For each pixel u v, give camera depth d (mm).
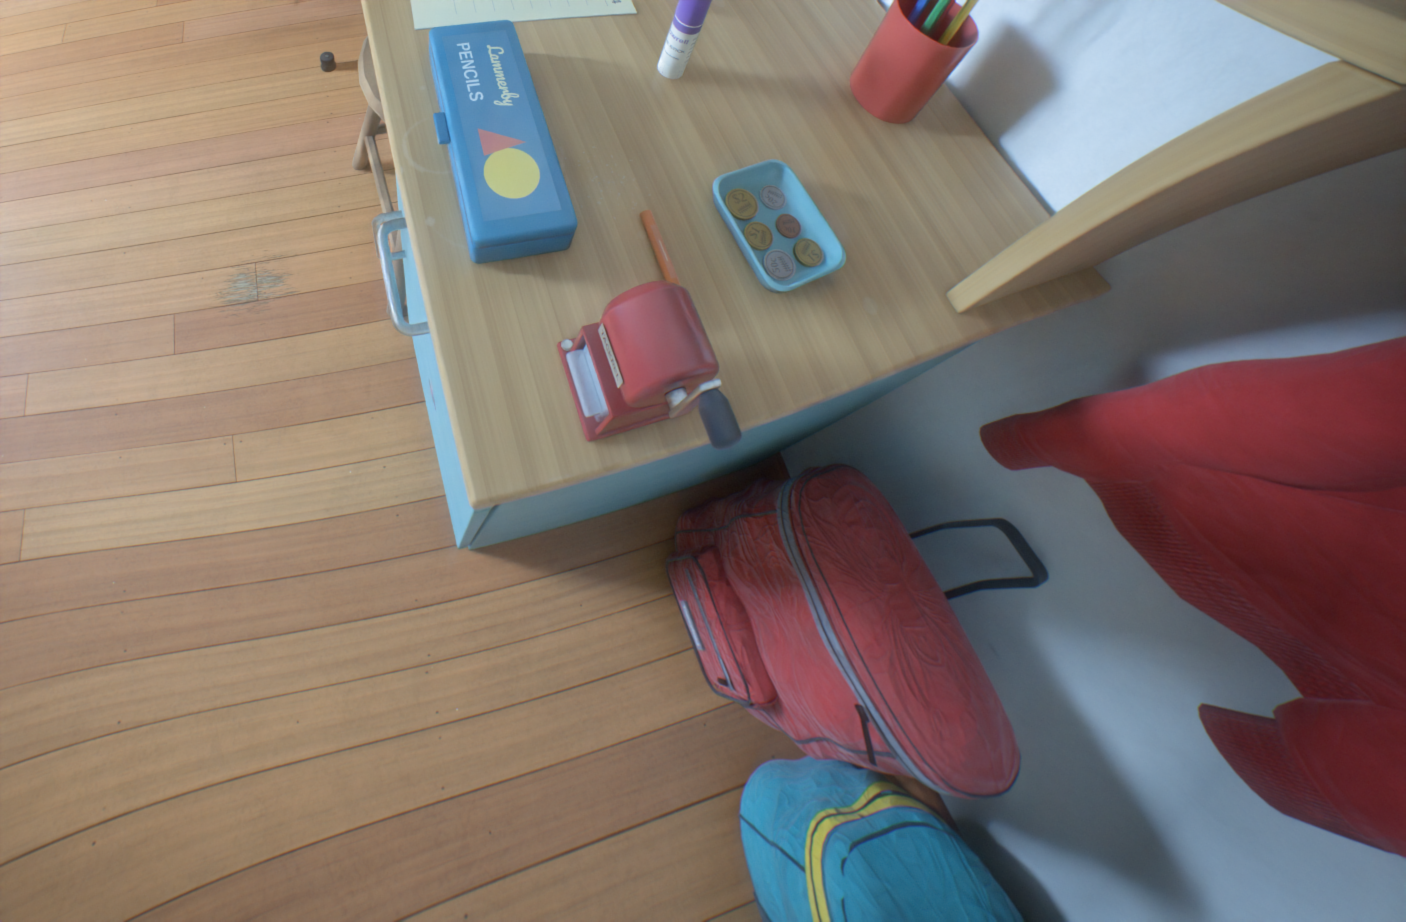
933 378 631
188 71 1537
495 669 820
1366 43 230
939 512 633
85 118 1445
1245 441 334
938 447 629
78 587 863
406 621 860
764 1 631
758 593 673
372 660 825
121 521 929
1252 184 323
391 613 867
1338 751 339
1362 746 332
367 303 1188
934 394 631
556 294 439
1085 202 322
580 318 428
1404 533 304
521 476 365
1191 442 353
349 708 786
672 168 503
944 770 485
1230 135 263
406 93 547
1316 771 348
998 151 528
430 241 463
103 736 756
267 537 930
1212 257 388
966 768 482
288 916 668
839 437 802
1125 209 304
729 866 695
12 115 1447
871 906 557
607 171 501
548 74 563
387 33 591
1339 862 412
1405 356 294
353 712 783
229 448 1015
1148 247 418
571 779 739
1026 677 562
